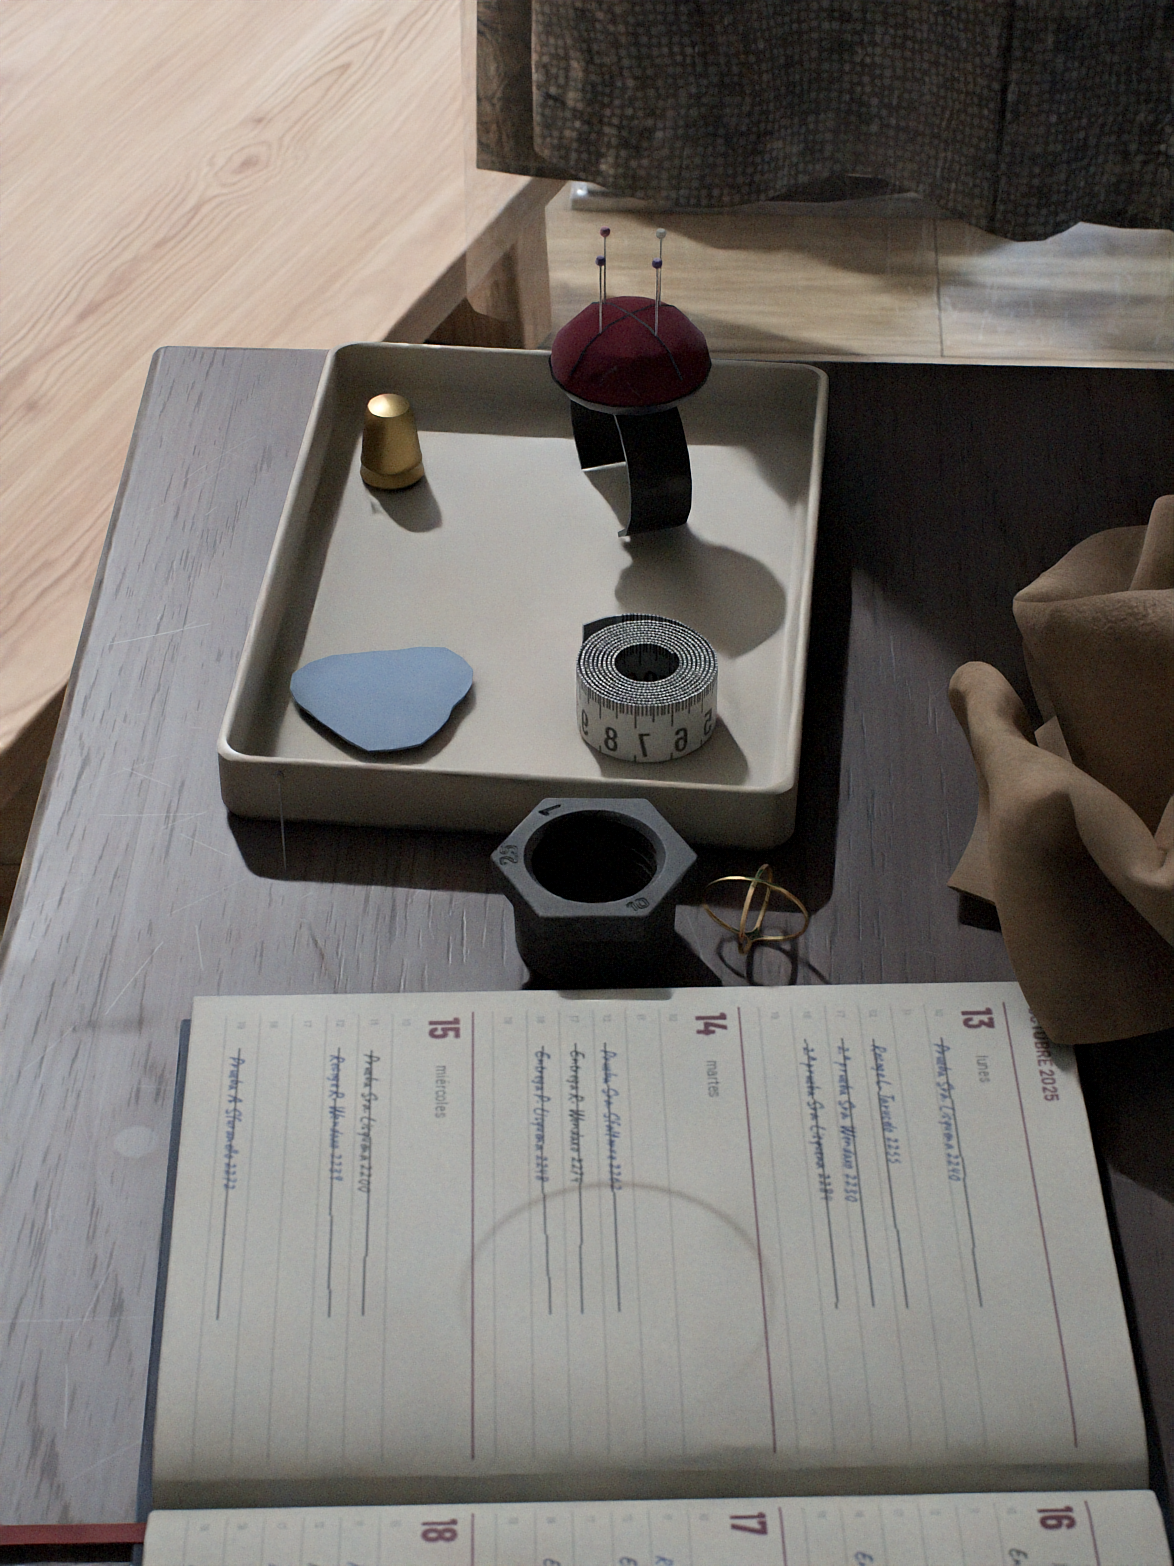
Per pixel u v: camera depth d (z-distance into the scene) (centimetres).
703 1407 74.3
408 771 89.2
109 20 215.8
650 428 97.6
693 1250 77.6
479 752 92.7
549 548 99.7
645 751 91.9
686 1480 73.4
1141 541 89.2
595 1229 78.1
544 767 92.2
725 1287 76.8
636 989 84.2
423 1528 71.9
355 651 96.0
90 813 91.2
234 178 200.9
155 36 214.2
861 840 90.3
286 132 205.0
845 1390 74.6
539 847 86.6
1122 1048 84.4
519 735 93.2
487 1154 79.9
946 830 90.6
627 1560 71.1
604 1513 72.3
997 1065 82.1
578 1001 83.9
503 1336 75.7
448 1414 74.1
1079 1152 79.9
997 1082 81.7
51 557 172.6
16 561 172.3
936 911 88.2
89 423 181.6
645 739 91.7
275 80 209.9
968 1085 81.6
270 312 189.9
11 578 171.2
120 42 213.6
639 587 98.3
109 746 93.4
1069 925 82.6
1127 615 83.5
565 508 101.2
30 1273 78.9
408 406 100.9
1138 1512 72.1
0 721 162.6
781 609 97.5
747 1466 73.5
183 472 103.2
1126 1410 74.2
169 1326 75.9
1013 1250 77.6
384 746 92.3
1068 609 84.7
